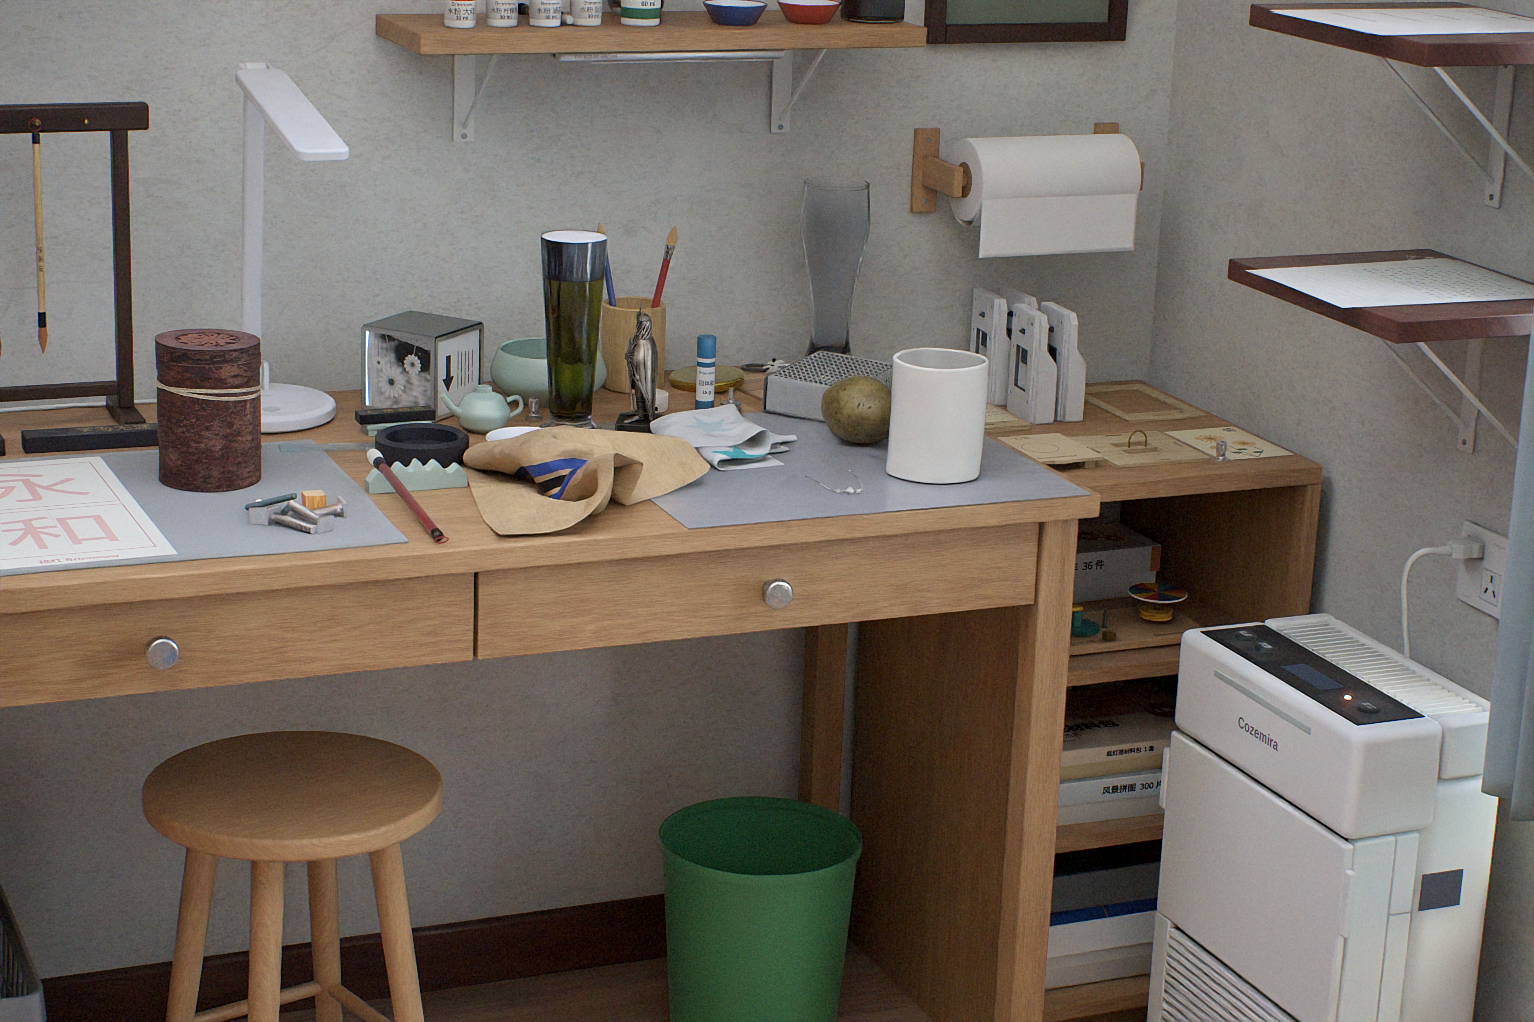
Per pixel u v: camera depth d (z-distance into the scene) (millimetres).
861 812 3580
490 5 3043
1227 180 3430
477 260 3241
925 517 2838
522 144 3224
